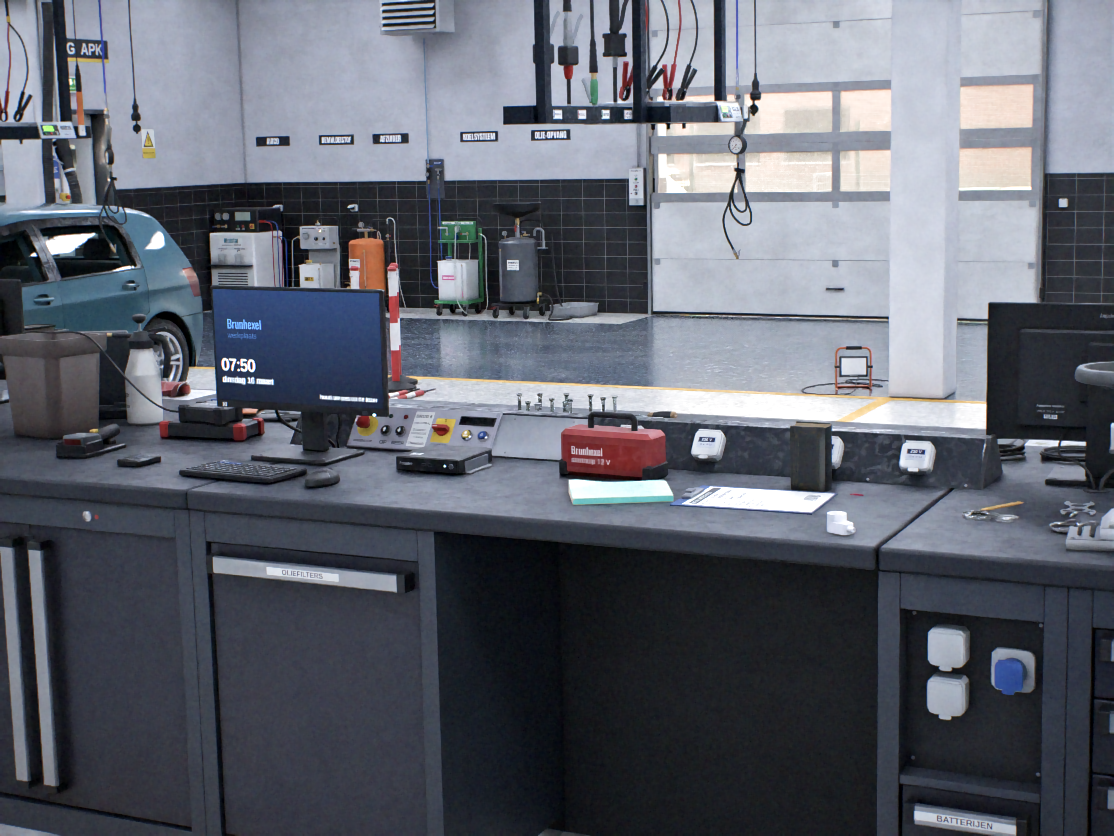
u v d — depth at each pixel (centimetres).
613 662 455.0
